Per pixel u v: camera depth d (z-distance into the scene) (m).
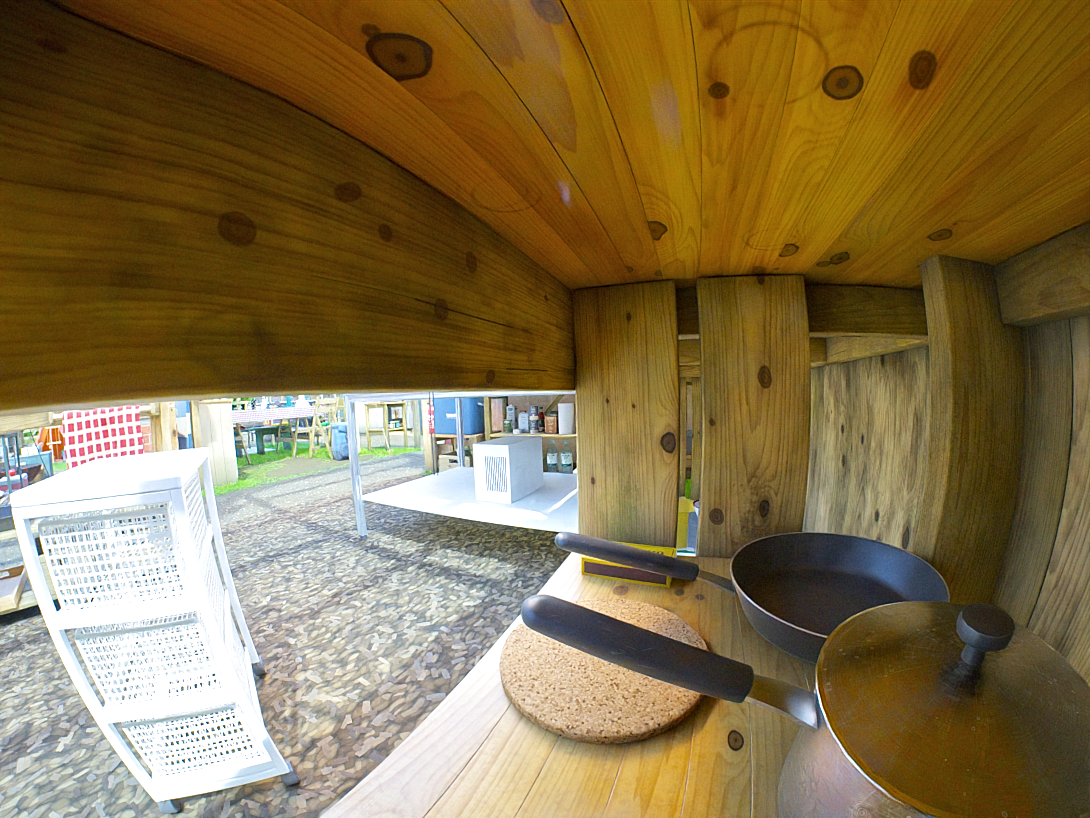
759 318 0.406
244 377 0.117
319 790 0.409
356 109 0.131
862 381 0.693
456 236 0.249
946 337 0.239
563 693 0.223
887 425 0.576
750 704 0.197
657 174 0.212
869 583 0.303
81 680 0.155
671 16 0.084
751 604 0.266
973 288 0.209
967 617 0.077
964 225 0.155
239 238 0.107
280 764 0.385
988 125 0.054
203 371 0.100
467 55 0.109
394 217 0.190
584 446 0.513
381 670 0.823
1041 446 0.156
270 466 3.915
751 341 0.413
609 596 0.379
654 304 0.457
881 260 0.286
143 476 0.316
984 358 0.213
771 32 0.078
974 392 0.224
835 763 0.080
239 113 0.088
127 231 0.061
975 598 0.219
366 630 1.001
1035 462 0.165
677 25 0.089
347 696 0.703
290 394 0.158
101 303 0.058
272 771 0.369
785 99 0.118
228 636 0.496
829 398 0.920
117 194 0.052
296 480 3.170
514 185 0.229
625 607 0.335
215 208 0.093
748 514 0.431
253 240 0.113
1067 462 0.113
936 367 0.264
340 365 0.164
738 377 0.424
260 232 0.115
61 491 0.195
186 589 0.349
